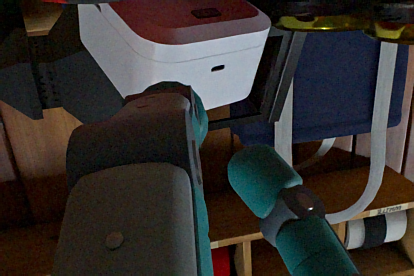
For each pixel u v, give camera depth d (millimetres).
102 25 205
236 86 216
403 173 826
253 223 631
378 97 521
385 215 687
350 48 487
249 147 130
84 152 52
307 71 488
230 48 192
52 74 298
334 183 732
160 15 181
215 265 637
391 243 788
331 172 774
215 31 184
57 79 302
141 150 51
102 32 208
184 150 51
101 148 52
